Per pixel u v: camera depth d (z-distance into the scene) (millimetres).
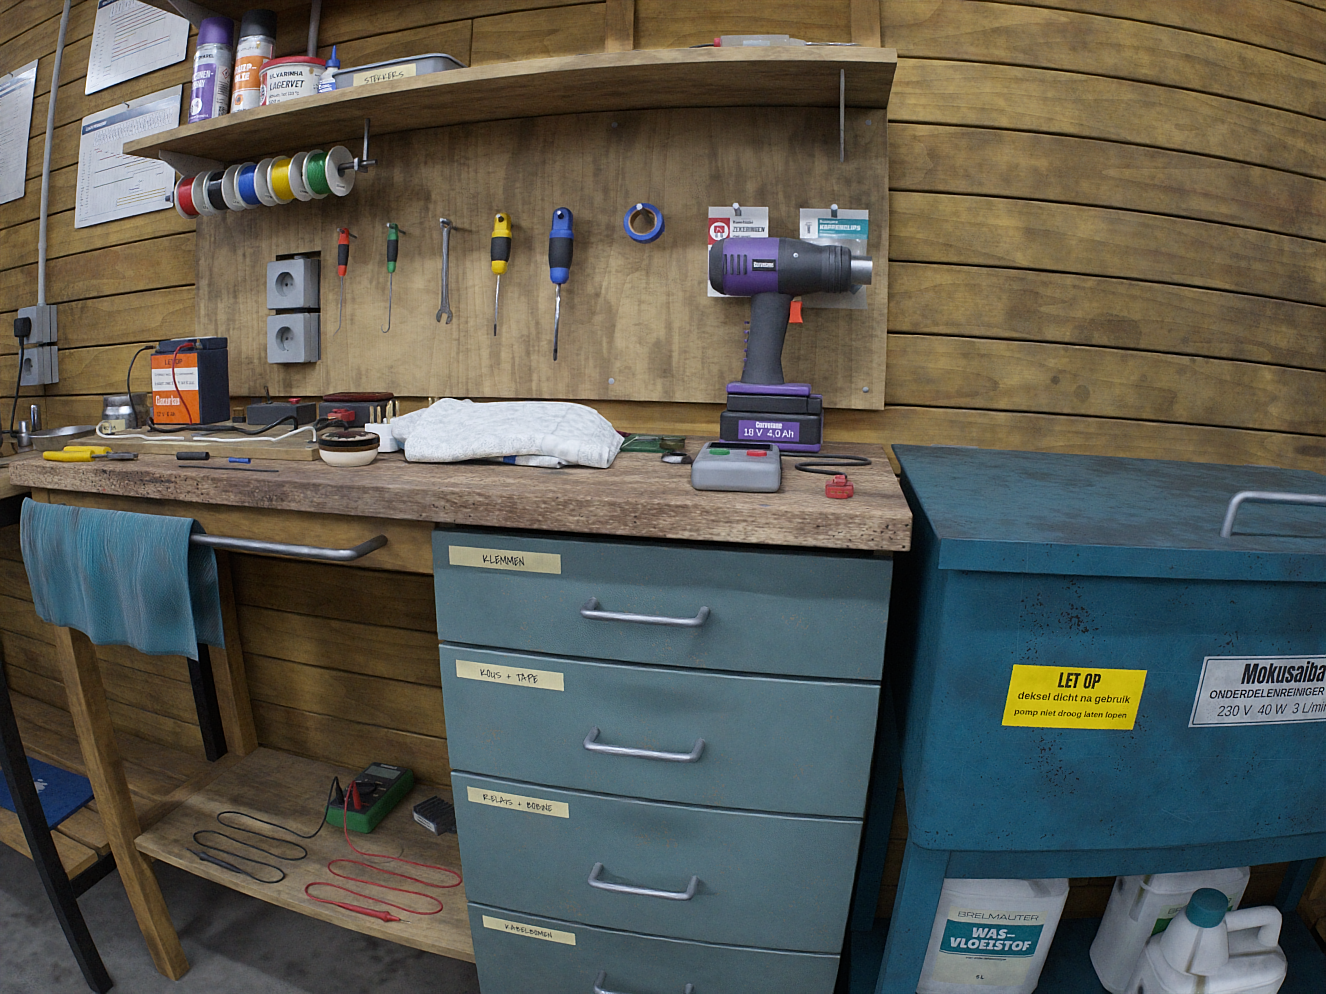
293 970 1136
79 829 1057
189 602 747
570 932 809
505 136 1058
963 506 630
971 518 588
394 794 1198
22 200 1302
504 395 1127
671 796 748
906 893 615
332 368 1176
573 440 817
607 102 985
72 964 1003
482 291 1106
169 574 744
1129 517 591
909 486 861
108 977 978
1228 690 516
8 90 1262
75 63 1219
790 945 757
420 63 901
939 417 1036
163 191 1209
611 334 1081
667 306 1059
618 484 743
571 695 749
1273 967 617
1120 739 542
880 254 991
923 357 1027
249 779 1232
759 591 693
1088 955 949
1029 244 970
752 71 842
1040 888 851
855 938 1057
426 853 1089
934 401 1034
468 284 1108
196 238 1191
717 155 1008
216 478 769
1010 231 972
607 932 798
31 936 1033
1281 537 519
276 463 841
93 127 1223
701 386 1069
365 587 1263
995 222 974
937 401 1033
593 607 711
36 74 1247
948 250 994
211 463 839
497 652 758
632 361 1082
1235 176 881
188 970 1076
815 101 951
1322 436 929
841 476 705
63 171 1264
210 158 1117
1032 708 553
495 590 744
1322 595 487
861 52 778
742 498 689
